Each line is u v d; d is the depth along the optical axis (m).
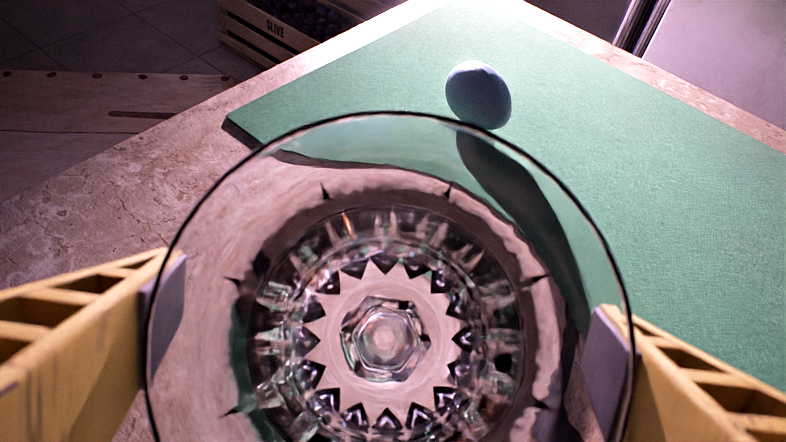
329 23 1.899
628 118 0.665
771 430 0.069
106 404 0.080
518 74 0.694
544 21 0.797
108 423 0.082
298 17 1.880
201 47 1.913
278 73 0.639
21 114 1.329
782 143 0.681
